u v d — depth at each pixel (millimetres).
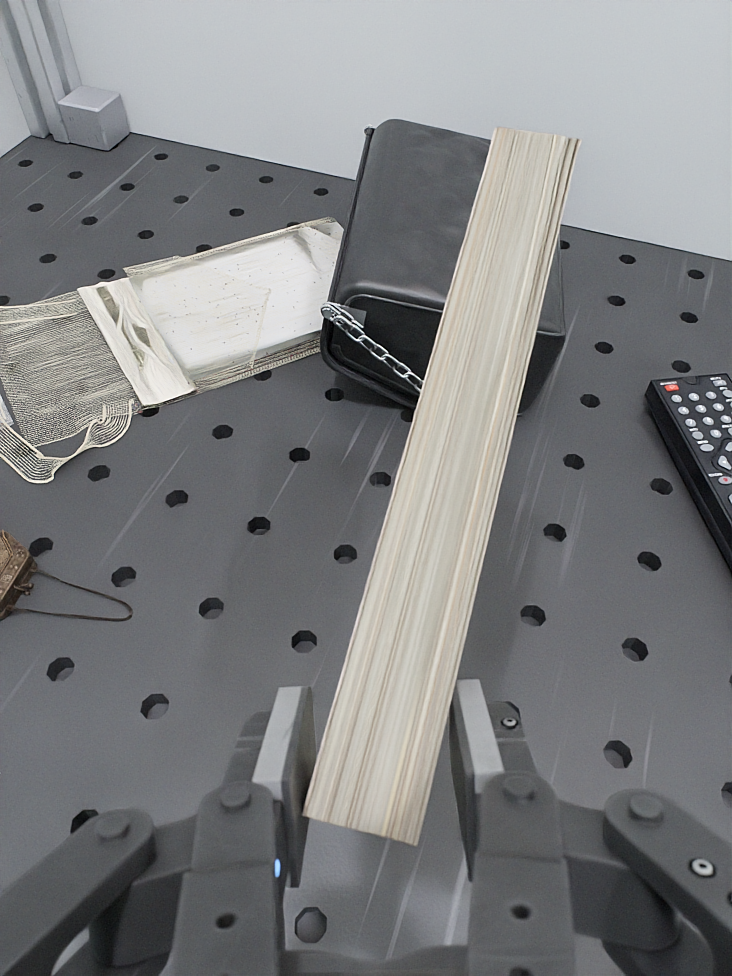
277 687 335
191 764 313
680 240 549
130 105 633
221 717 326
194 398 449
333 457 422
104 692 332
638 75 478
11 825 297
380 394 454
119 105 627
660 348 485
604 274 535
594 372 470
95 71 620
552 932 84
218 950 84
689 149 500
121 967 112
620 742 324
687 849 103
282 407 446
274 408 445
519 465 420
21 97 619
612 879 108
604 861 108
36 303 503
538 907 88
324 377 463
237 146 625
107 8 574
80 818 304
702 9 440
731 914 91
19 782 307
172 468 414
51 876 104
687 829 107
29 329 486
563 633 355
